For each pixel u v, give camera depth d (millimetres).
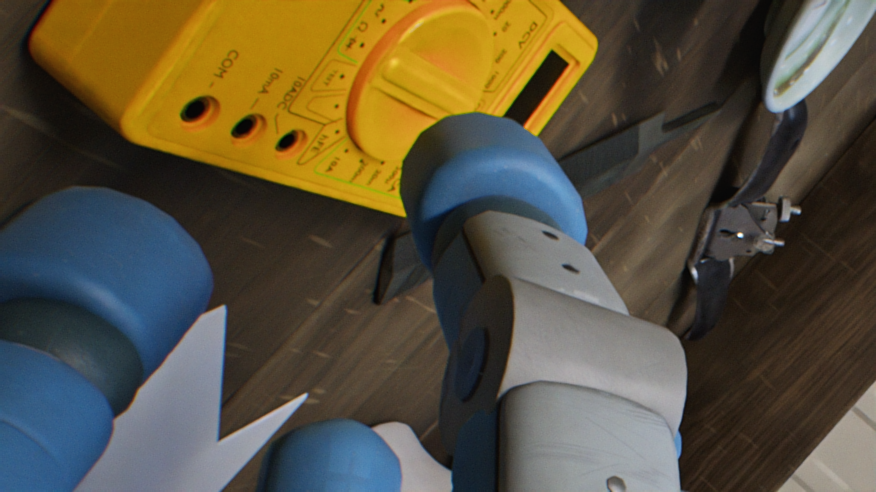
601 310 112
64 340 135
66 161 207
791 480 830
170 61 178
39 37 180
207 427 317
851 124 751
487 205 137
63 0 179
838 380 790
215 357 293
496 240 123
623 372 108
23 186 204
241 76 192
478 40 238
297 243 286
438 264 131
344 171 237
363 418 410
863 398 829
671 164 489
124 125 181
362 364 373
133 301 144
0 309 135
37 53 181
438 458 522
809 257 795
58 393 130
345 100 220
